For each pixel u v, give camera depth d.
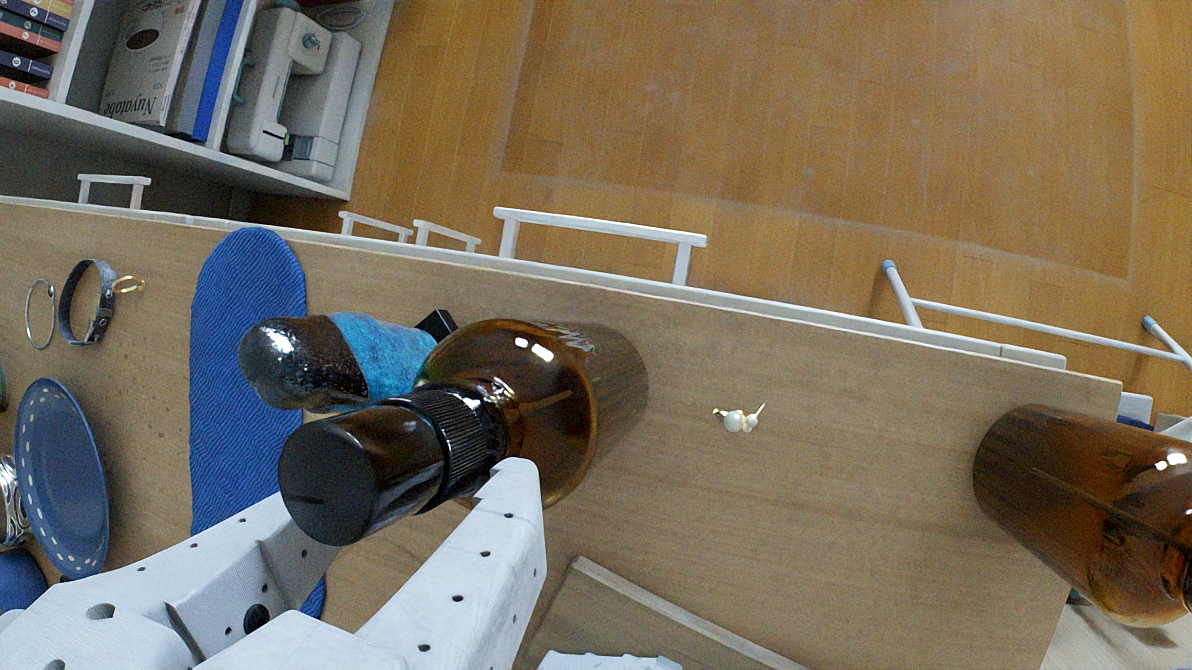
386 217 1.218
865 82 0.984
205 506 0.285
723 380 0.224
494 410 0.119
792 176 1.020
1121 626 0.755
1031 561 0.192
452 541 0.087
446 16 1.187
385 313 0.259
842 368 0.213
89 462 0.312
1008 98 0.915
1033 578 0.192
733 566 0.222
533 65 1.138
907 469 0.206
